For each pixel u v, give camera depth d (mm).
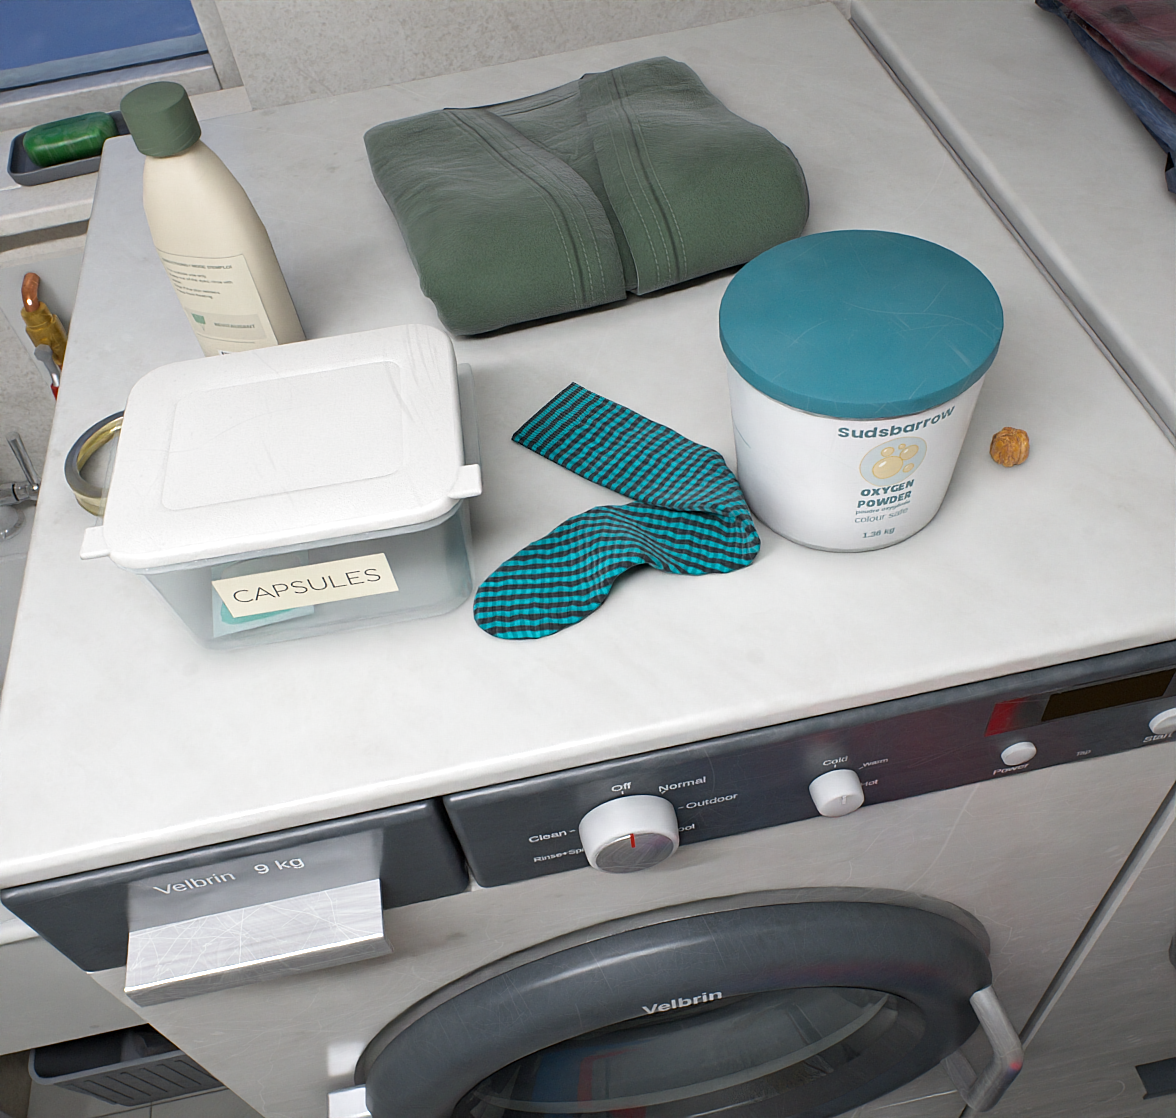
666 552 634
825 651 589
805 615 605
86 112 1222
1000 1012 846
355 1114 864
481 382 755
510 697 591
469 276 737
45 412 1354
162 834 563
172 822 565
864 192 849
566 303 762
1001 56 954
